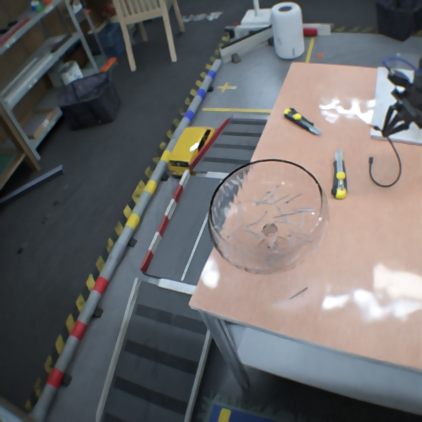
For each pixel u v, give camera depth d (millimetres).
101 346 1752
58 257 2191
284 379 1449
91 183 2540
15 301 2062
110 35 3528
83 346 1774
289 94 1348
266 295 887
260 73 2853
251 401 1428
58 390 1652
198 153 2154
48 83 3428
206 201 1913
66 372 1704
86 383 1646
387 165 1029
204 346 1458
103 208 2352
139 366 1543
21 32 2558
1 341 1906
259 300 884
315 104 1277
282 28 2672
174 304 1611
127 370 1553
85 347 1768
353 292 830
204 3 4094
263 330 851
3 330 1951
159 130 2711
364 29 2939
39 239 2334
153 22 4100
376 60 2617
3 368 1794
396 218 915
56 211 2458
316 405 1348
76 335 1743
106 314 1860
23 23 2627
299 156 1140
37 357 1792
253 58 3023
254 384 1468
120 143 2740
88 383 1644
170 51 3287
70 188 2570
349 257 888
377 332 756
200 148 2289
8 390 1704
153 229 2134
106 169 2591
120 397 1510
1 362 1820
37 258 2232
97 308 1864
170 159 2250
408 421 1200
